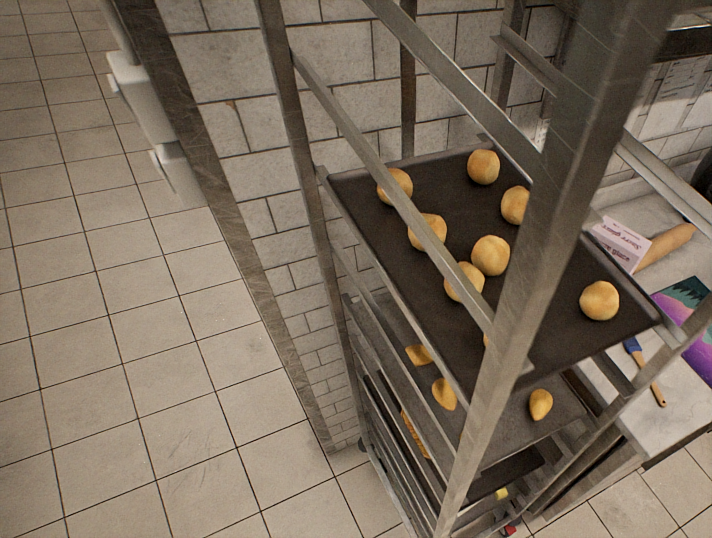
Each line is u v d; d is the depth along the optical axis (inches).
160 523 58.51
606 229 33.84
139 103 22.33
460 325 21.00
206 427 65.92
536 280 8.90
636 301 23.39
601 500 68.86
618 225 34.30
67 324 71.22
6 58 103.24
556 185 7.14
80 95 100.34
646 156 19.88
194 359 71.27
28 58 104.41
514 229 25.02
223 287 79.23
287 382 71.54
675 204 18.93
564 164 6.80
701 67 39.71
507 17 23.86
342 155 28.86
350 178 25.13
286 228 31.10
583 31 5.59
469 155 27.99
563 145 6.66
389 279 21.90
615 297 21.13
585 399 37.83
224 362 71.76
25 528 56.05
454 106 30.17
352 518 62.27
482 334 20.91
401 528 62.52
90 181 87.57
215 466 63.24
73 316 72.09
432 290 21.86
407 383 31.84
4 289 72.79
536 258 8.43
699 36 22.83
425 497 38.50
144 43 19.73
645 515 68.62
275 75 20.29
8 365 66.43
